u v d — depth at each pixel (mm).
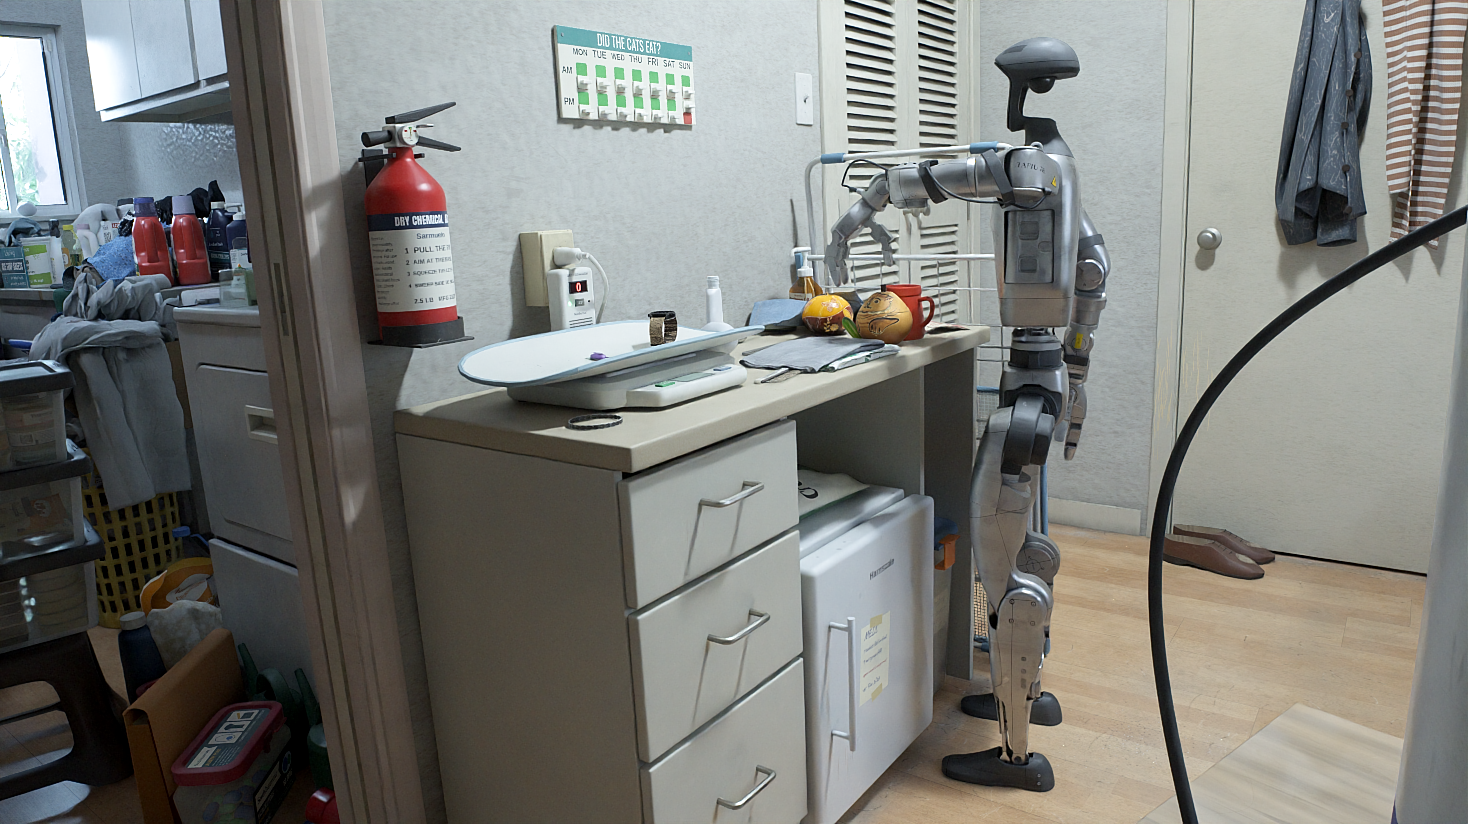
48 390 1754
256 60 1225
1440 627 181
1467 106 2257
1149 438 2881
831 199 2294
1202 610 2406
